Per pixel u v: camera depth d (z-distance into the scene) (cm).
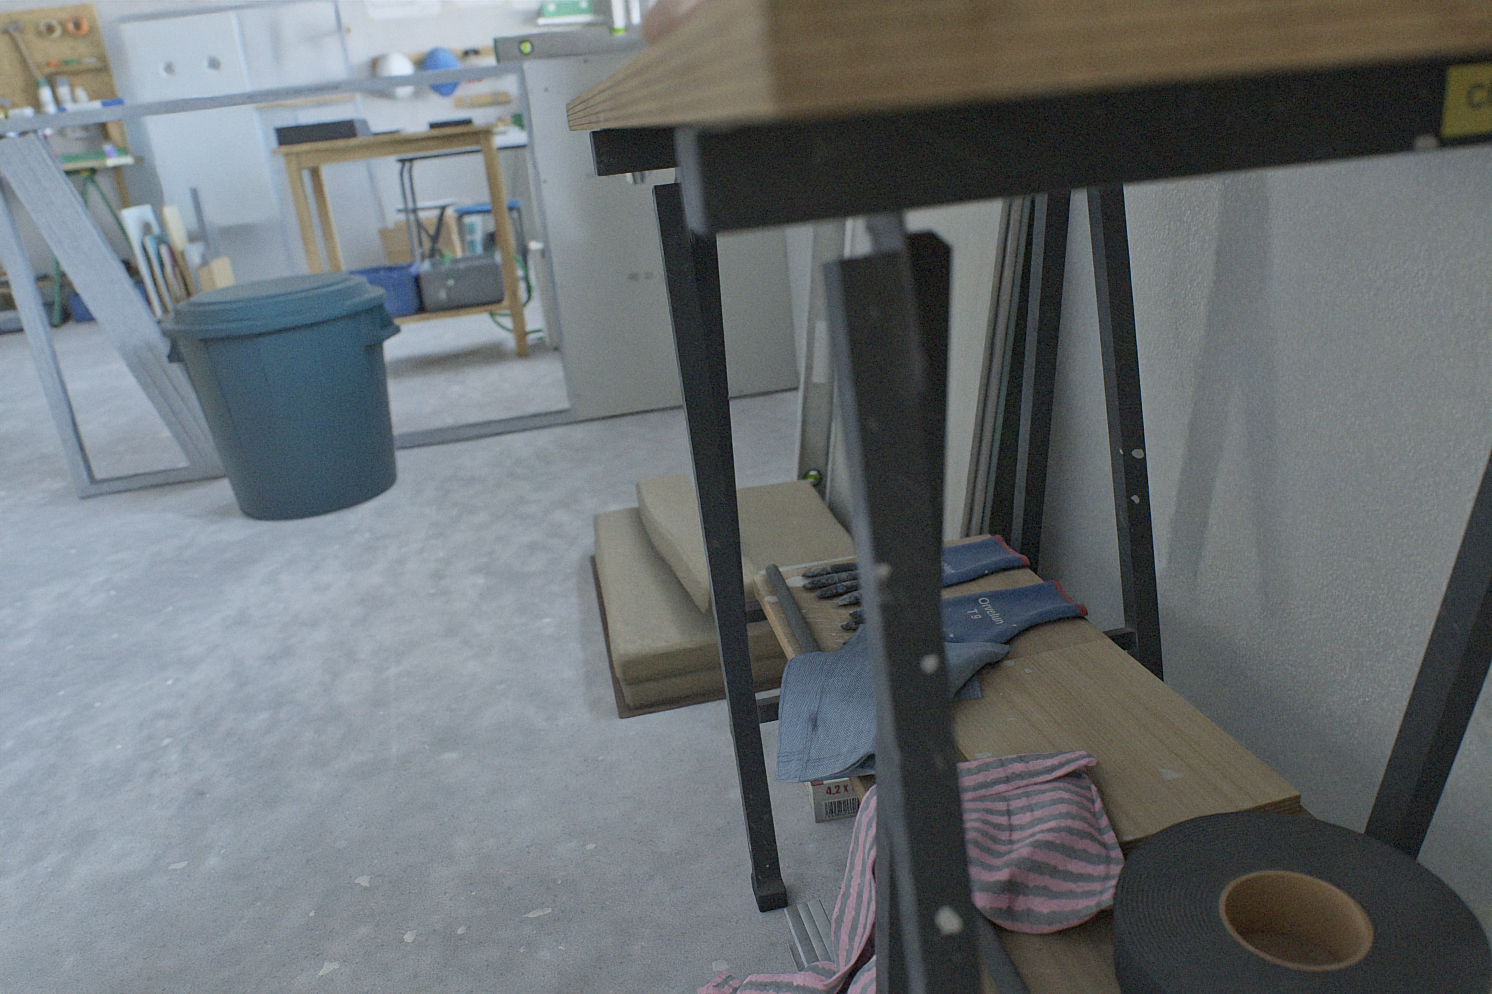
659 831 117.6
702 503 98.3
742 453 243.9
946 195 39.6
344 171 650.4
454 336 428.3
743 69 22.4
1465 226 72.5
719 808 120.5
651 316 277.6
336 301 222.2
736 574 99.8
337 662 164.6
